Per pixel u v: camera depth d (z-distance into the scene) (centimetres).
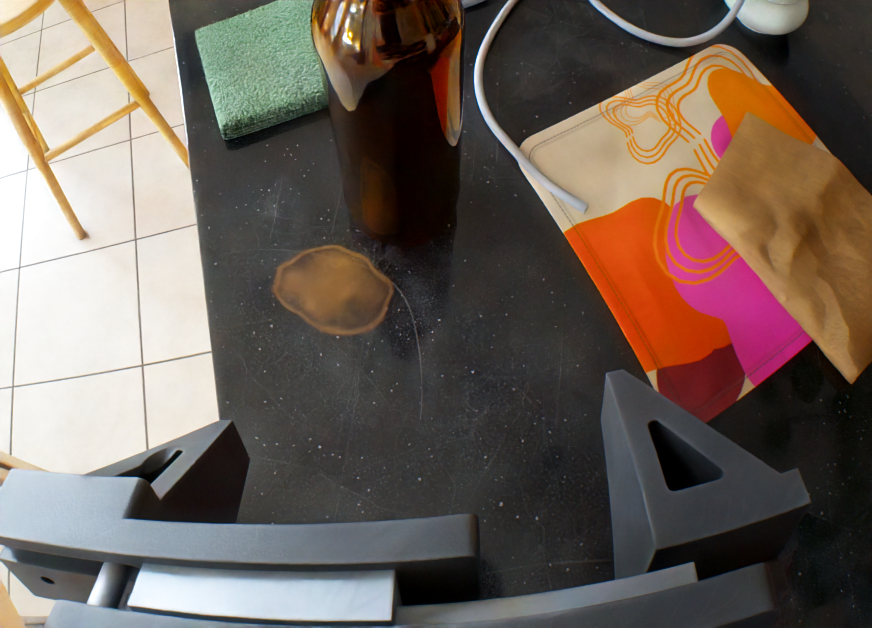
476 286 31.9
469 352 29.8
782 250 23.1
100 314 146.0
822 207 23.0
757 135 28.1
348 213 37.7
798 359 20.9
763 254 23.8
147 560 8.7
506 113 37.7
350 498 27.6
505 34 41.5
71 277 155.5
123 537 9.1
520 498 24.3
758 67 31.3
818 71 28.7
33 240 167.2
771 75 30.5
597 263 29.5
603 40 37.9
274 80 45.1
